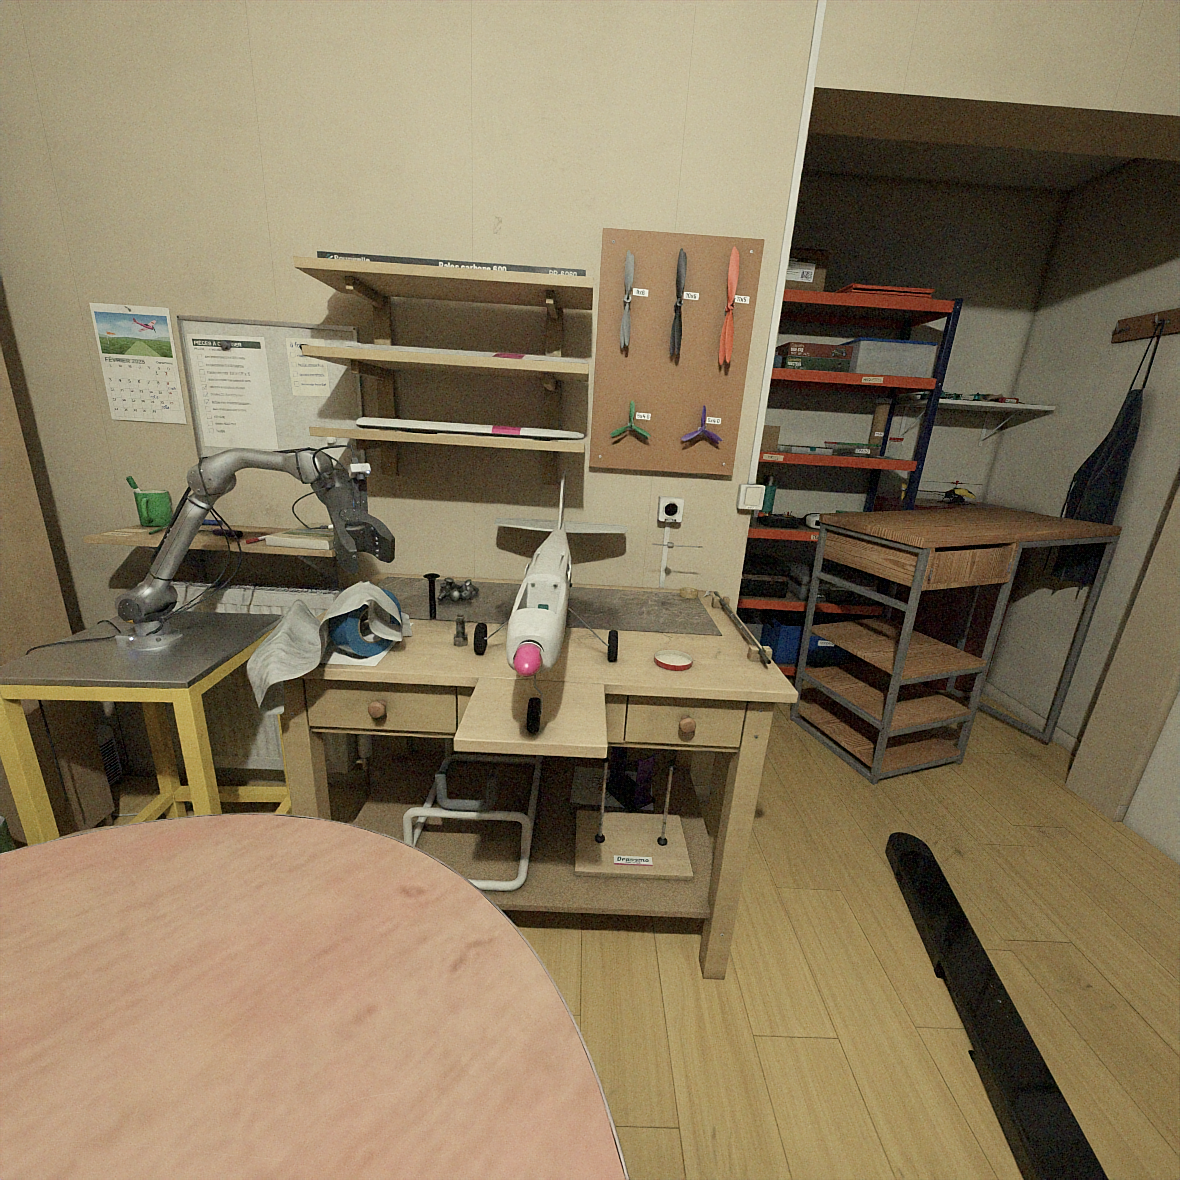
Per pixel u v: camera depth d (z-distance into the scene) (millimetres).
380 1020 461
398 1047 442
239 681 1640
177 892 569
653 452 1518
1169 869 1729
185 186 1348
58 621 1397
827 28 1262
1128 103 1309
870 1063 1134
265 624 1413
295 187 1350
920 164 2397
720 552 1639
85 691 1092
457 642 1135
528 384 1492
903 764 2094
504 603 1418
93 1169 361
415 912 563
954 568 1843
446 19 1253
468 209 1367
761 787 2008
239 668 1627
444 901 578
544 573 927
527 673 662
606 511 1599
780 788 2009
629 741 1089
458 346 1462
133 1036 438
